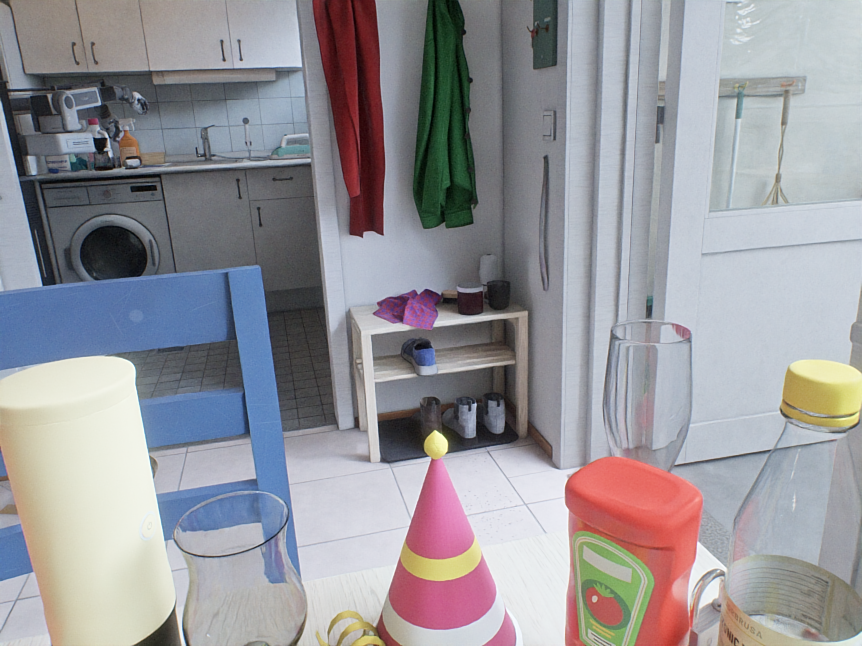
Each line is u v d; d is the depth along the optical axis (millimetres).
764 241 1917
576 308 1948
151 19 3570
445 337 2450
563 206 1857
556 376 2041
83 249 3583
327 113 2116
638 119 1799
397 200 2263
